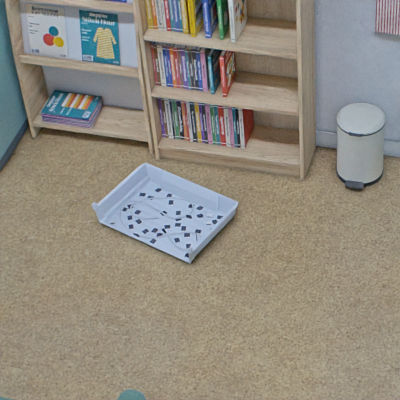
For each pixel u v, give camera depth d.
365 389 5.187
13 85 6.242
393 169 6.234
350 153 5.992
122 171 6.244
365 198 6.074
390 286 5.629
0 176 6.225
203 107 6.074
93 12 5.938
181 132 6.232
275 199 6.076
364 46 5.874
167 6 5.683
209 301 5.571
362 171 6.061
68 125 6.359
